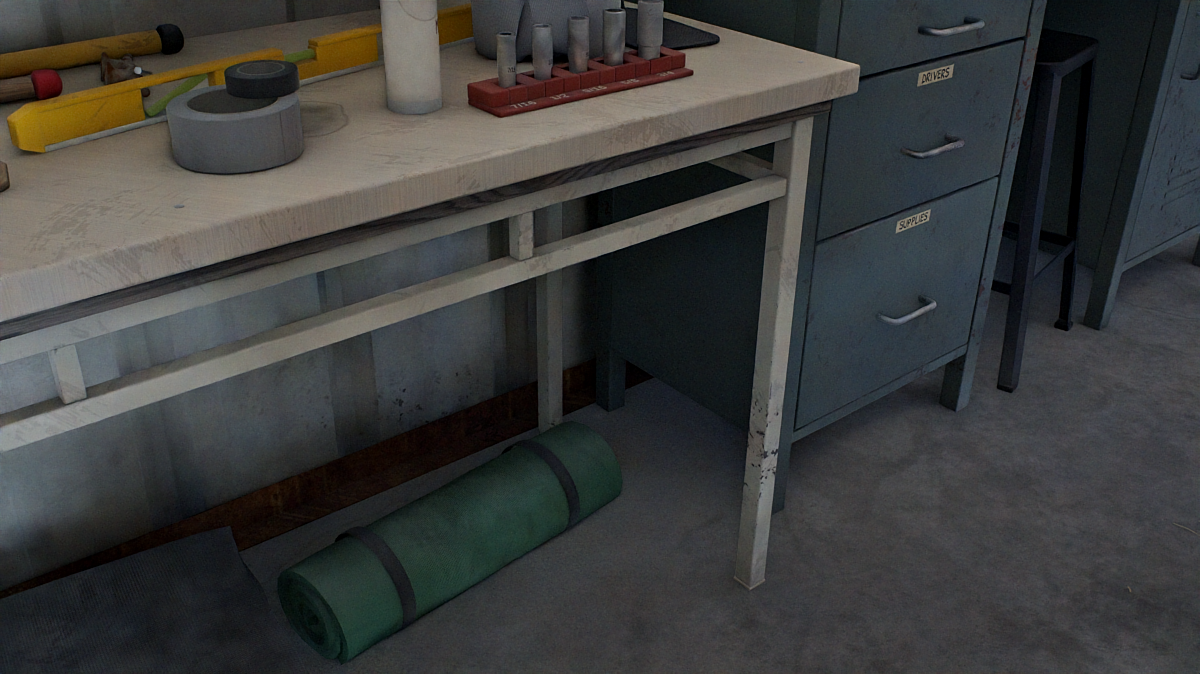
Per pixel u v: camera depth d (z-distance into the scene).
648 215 1.232
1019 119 1.826
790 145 1.322
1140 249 2.356
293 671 1.286
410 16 1.050
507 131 1.054
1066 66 1.939
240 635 1.344
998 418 2.066
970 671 1.505
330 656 1.495
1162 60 2.100
